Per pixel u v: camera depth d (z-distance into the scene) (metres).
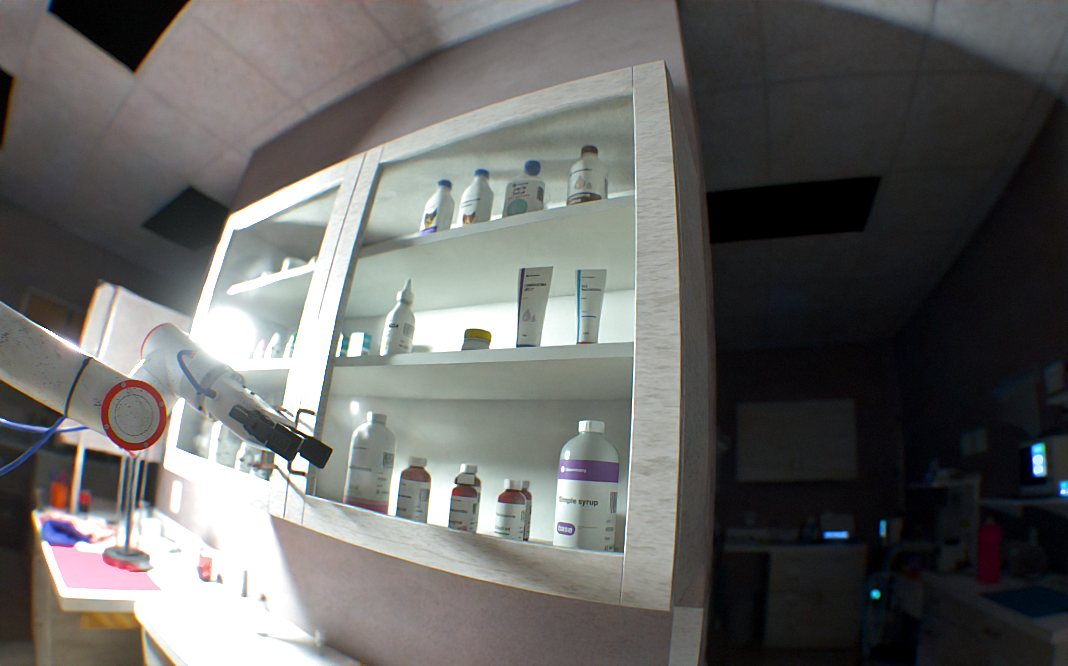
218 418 0.464
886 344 3.781
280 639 0.814
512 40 1.263
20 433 2.158
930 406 2.808
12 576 1.473
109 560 0.830
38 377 0.292
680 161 0.582
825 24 1.122
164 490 1.394
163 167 1.996
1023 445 1.323
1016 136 1.248
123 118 1.565
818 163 1.772
